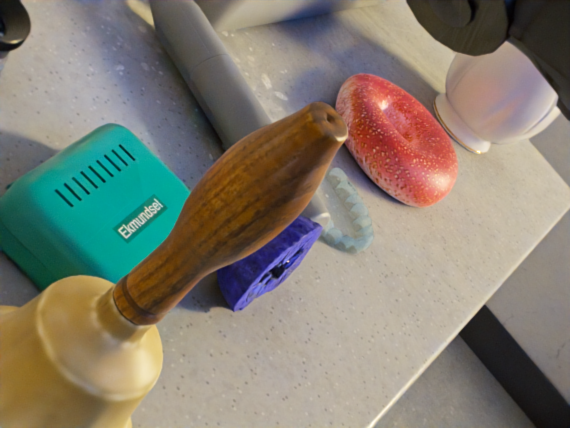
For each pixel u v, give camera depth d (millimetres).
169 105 512
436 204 633
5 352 310
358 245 546
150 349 318
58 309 306
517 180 739
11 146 420
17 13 420
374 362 492
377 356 496
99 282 324
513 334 2316
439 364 2246
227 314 444
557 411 2310
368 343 498
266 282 452
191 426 391
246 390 422
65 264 370
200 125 519
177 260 284
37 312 306
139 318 298
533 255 2242
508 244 665
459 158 697
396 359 505
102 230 382
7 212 371
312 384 452
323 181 563
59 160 391
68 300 309
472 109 685
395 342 513
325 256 520
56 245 368
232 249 273
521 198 724
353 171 591
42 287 379
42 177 378
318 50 658
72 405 303
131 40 525
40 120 442
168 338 411
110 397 304
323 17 693
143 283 293
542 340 2287
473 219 654
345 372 472
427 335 536
